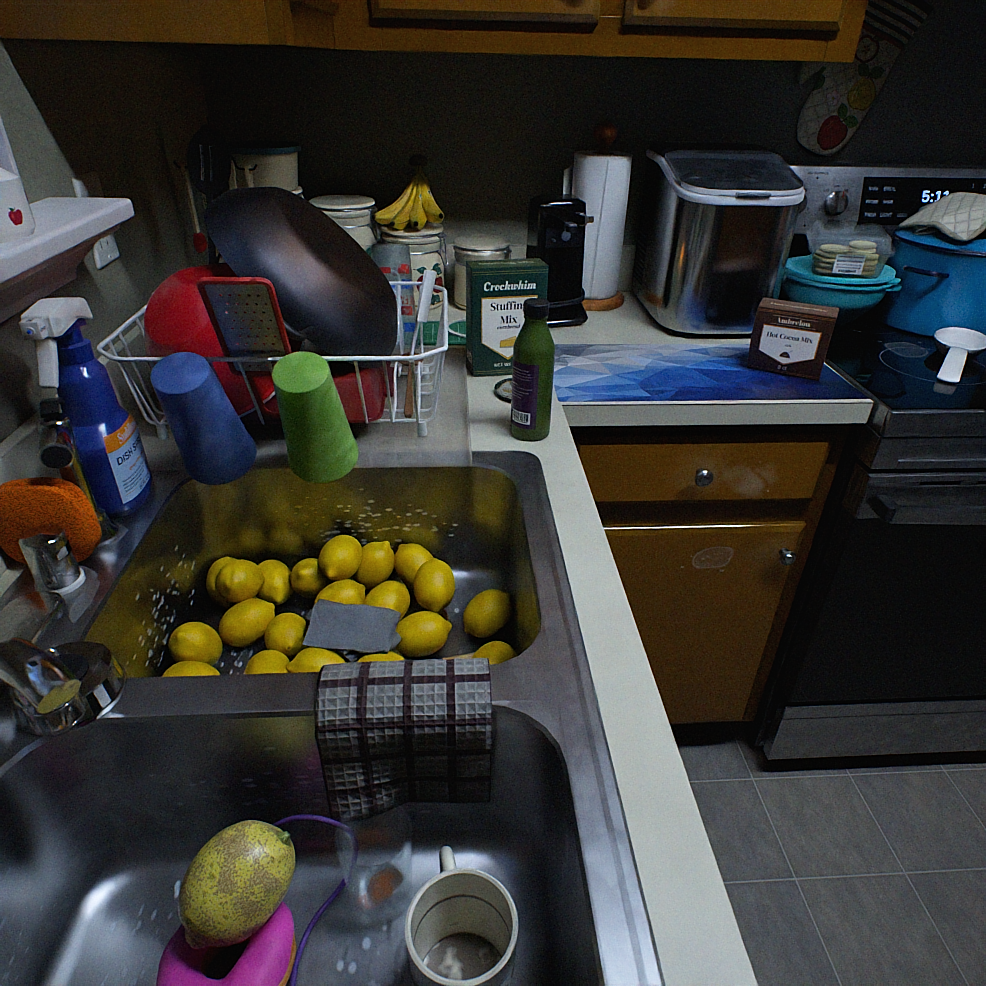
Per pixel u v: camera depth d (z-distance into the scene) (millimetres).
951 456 1138
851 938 1289
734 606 1358
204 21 749
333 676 576
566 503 840
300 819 596
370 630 806
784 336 1170
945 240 1313
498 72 1393
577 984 461
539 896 600
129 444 772
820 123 1462
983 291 1308
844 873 1393
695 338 1355
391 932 585
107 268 975
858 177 1470
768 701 1519
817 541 1303
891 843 1449
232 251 818
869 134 1499
